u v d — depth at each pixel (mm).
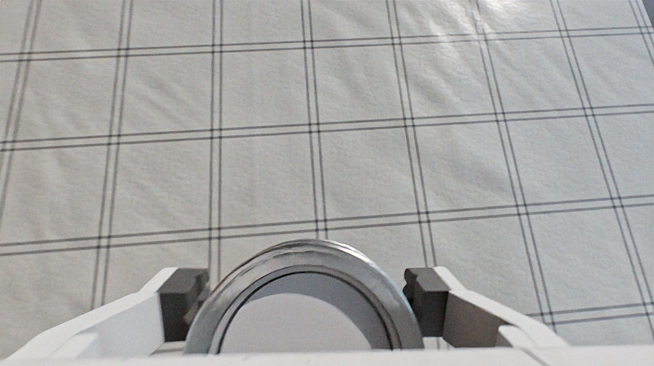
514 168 186
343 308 84
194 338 77
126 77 191
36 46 194
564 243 176
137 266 164
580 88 201
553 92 200
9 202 169
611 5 219
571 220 179
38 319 155
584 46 210
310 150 183
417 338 79
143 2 205
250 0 209
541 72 203
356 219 174
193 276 88
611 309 167
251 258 82
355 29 206
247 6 207
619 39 212
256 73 195
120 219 169
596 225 179
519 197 181
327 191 178
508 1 217
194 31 201
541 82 201
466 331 81
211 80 192
